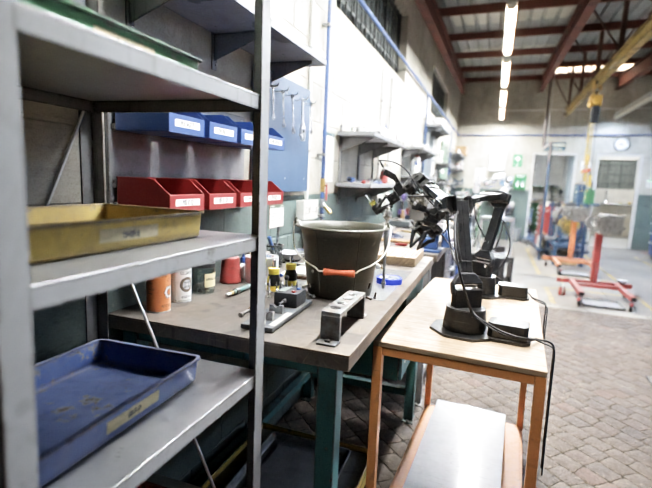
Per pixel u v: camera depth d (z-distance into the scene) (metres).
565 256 8.037
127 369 1.055
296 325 1.231
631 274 7.198
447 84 8.329
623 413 2.725
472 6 5.926
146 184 1.200
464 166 11.205
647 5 5.860
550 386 1.403
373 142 3.358
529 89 10.530
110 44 0.594
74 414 0.857
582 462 2.221
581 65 8.905
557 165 13.271
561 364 3.423
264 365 2.236
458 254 1.471
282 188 2.180
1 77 0.466
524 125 10.651
